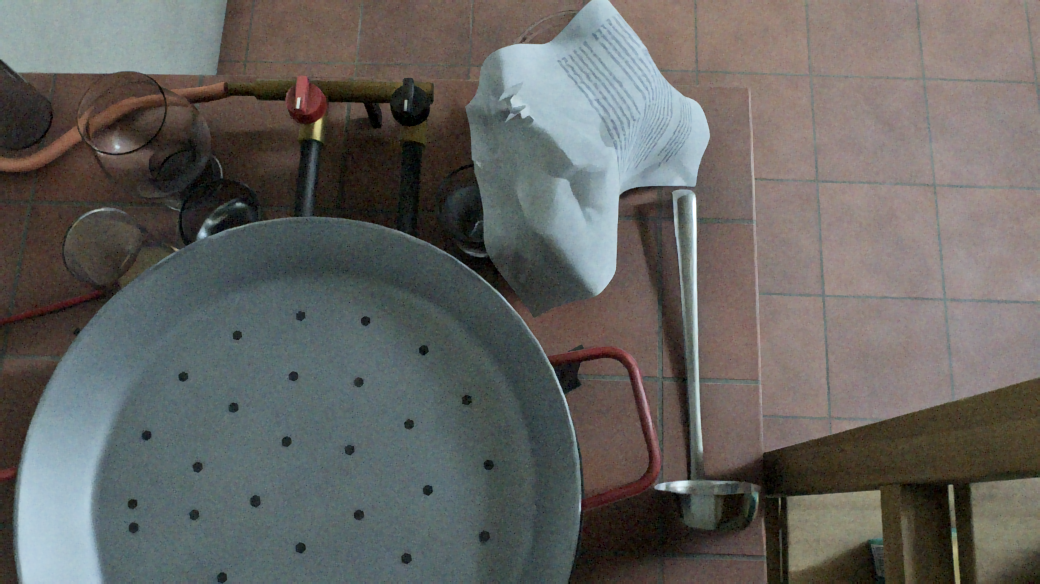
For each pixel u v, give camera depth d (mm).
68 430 601
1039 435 357
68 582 579
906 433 489
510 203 707
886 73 1482
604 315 770
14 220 803
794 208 1424
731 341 762
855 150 1448
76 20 1043
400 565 597
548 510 587
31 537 570
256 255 630
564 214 663
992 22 1504
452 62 1502
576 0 1528
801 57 1493
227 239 615
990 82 1475
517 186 695
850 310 1380
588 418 748
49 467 589
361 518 606
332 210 799
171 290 622
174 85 835
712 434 742
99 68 1104
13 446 750
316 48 1514
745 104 819
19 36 929
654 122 692
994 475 395
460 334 637
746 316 768
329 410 625
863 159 1444
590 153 652
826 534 816
